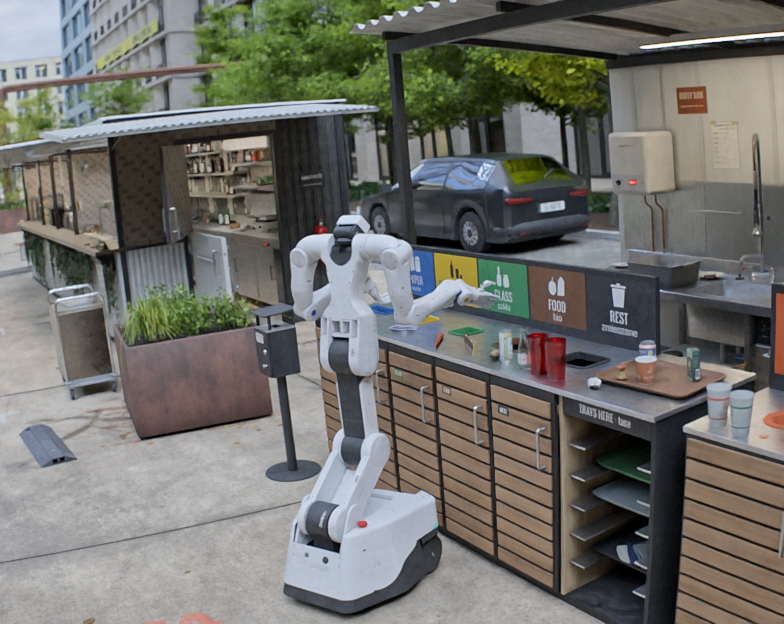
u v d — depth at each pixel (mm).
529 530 3387
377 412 4325
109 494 4781
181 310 5997
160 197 8240
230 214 12335
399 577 3407
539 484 3264
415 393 3968
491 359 3589
